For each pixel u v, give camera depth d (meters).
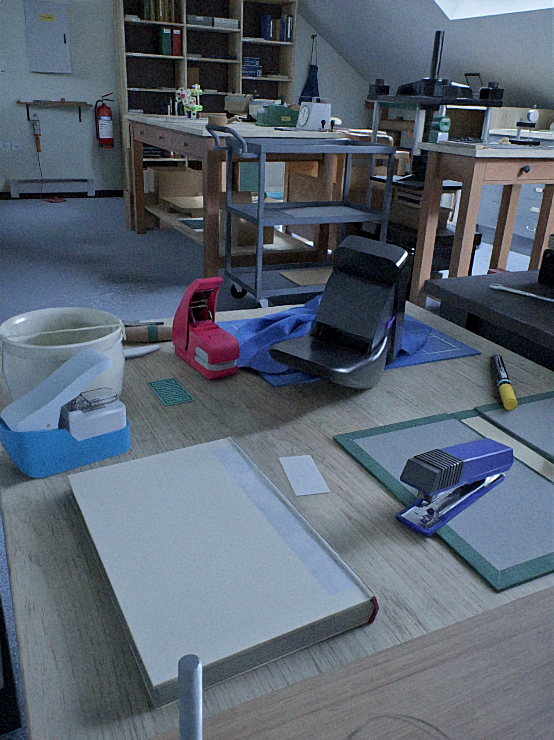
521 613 0.314
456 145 2.865
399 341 0.756
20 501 0.495
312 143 3.442
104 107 6.157
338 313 0.694
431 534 0.472
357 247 0.685
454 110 5.927
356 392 0.705
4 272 3.845
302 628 0.367
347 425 0.633
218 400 0.672
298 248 3.814
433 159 3.058
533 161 2.954
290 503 0.472
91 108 6.249
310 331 0.719
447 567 0.446
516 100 5.711
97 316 0.658
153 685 0.327
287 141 3.376
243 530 0.443
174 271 4.037
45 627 0.381
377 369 0.694
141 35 6.182
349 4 5.906
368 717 0.257
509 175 2.925
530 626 0.306
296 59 6.935
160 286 3.716
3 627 1.038
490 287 1.052
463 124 6.029
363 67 7.054
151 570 0.404
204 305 0.756
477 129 6.119
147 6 5.844
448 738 0.250
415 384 0.732
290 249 3.789
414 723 0.256
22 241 4.617
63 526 0.469
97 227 5.192
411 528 0.478
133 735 0.320
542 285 1.087
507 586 0.427
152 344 0.811
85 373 0.518
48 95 6.047
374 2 5.602
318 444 0.596
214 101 6.718
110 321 0.646
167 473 0.506
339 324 0.694
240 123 4.117
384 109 7.243
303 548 0.428
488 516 0.499
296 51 6.901
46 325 0.656
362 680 0.274
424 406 0.680
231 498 0.478
